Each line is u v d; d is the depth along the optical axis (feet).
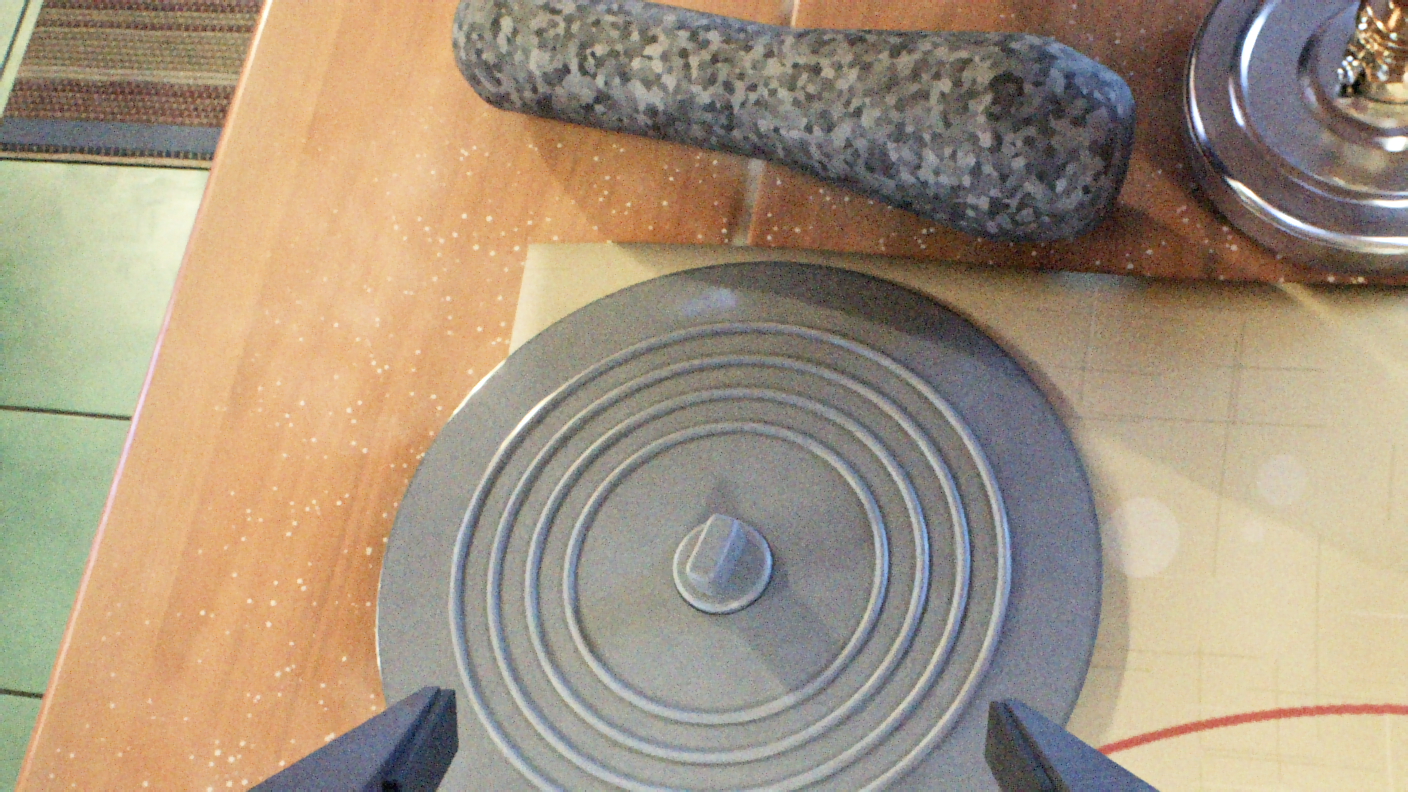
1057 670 0.819
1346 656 0.812
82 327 4.675
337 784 0.447
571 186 0.981
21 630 4.387
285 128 1.030
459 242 0.981
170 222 4.743
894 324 0.899
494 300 0.964
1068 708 0.815
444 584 0.883
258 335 0.983
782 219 0.948
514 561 0.879
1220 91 0.880
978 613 0.827
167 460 0.965
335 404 0.959
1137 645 0.831
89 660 0.931
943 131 0.822
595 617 0.860
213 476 0.957
